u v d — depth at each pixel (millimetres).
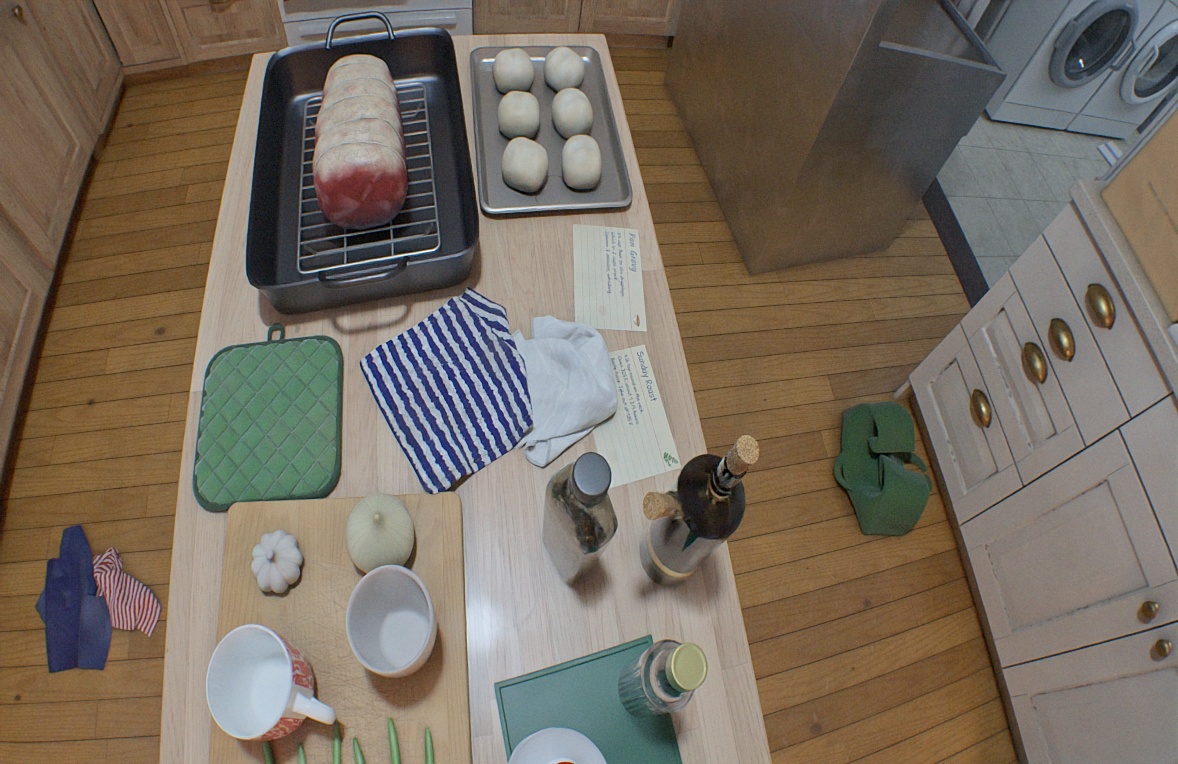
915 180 1895
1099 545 1163
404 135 847
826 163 1681
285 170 822
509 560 645
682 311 1957
